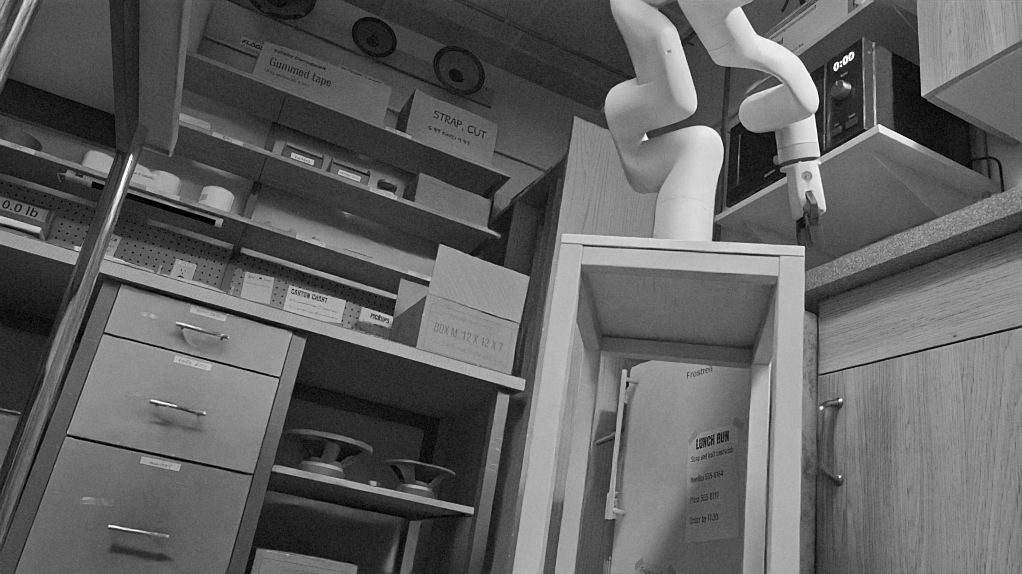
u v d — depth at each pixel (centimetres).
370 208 287.1
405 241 307.1
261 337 204.4
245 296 270.9
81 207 256.7
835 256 218.2
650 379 176.2
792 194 150.3
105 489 180.0
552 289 243.6
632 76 359.7
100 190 247.7
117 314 191.4
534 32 342.4
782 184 189.1
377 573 267.6
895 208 190.8
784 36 226.3
